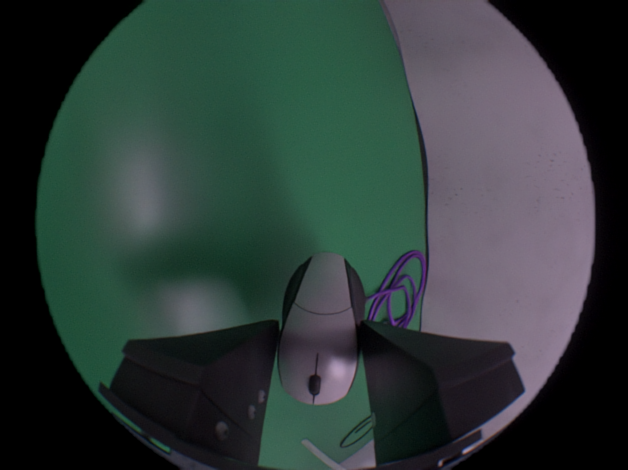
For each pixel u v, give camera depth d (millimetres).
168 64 95
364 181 221
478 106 206
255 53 132
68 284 65
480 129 222
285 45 145
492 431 194
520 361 201
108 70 63
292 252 177
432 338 59
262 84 141
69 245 68
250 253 155
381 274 262
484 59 159
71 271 68
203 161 126
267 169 155
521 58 105
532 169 177
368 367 89
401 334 72
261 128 148
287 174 166
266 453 182
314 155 179
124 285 98
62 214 62
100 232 86
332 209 198
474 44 159
